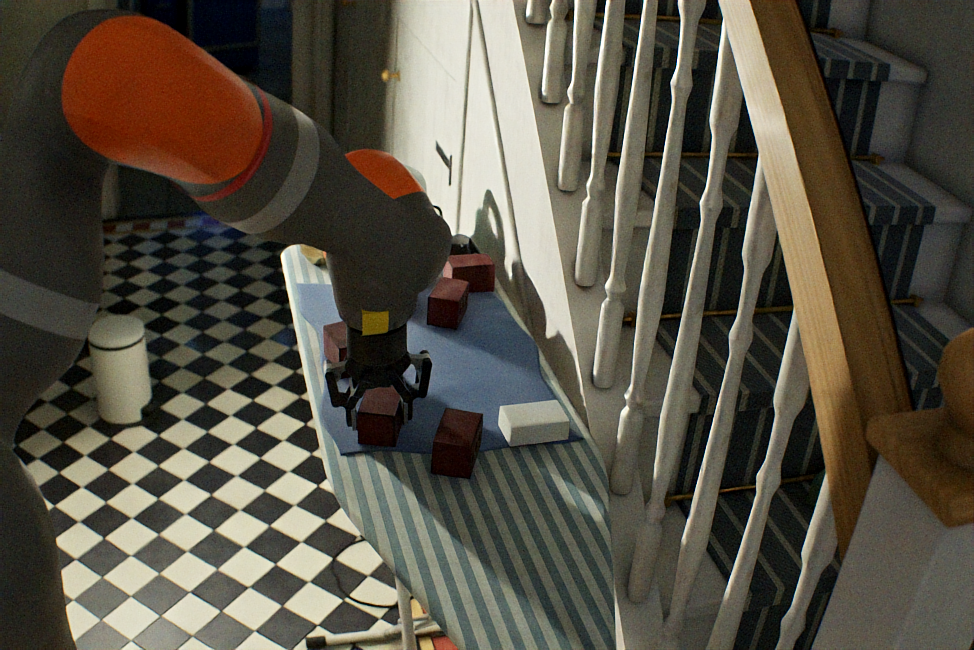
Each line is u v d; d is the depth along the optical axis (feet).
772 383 5.227
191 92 2.581
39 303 2.578
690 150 6.140
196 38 19.510
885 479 2.489
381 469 4.259
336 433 4.456
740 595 3.616
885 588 2.494
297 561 7.883
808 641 5.300
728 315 5.874
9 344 2.562
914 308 6.224
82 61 2.505
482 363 5.075
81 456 8.780
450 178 7.275
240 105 2.789
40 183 2.657
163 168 2.718
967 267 6.101
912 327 5.936
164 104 2.534
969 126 5.928
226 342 10.782
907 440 2.398
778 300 5.949
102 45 2.500
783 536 5.226
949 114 6.108
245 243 13.000
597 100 4.537
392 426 4.338
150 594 7.364
